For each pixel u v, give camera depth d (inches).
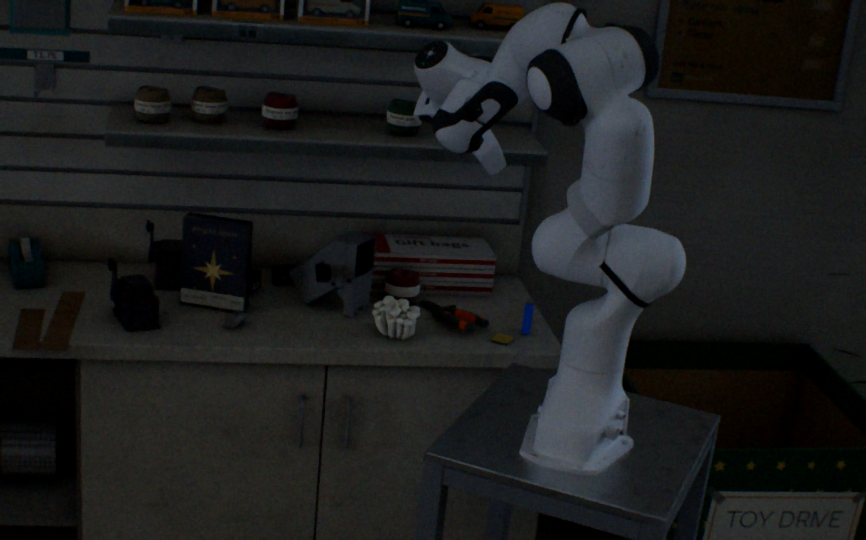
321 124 107.97
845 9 117.38
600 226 81.28
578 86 76.69
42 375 115.53
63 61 105.94
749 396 128.90
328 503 105.78
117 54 106.61
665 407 95.13
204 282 104.36
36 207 109.85
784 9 116.34
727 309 126.14
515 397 94.24
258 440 102.67
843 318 128.92
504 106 85.85
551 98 76.94
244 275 103.61
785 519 107.98
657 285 83.45
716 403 128.48
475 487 84.35
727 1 115.13
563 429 84.85
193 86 108.69
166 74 107.93
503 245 118.77
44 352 95.87
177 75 108.13
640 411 94.08
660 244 83.23
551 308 122.70
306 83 110.34
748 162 121.05
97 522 102.71
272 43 108.68
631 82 78.58
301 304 107.97
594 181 79.61
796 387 129.55
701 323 126.16
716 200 121.83
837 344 129.87
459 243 115.46
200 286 104.54
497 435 88.29
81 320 100.17
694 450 89.01
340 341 101.63
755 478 105.95
